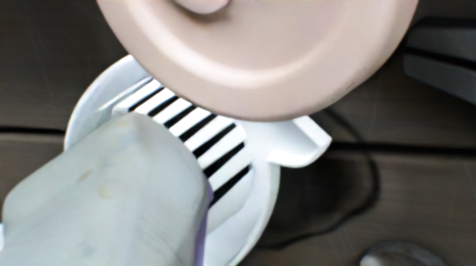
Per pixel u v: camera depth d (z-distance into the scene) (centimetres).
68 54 38.4
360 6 21.5
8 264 8.3
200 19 24.2
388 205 33.7
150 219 8.4
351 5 21.6
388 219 33.9
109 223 8.0
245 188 35.7
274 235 36.7
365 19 21.5
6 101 41.1
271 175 34.8
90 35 37.5
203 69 24.4
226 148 34.5
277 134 34.6
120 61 36.2
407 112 32.0
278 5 22.9
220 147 34.2
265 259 37.4
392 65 31.6
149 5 24.8
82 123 39.1
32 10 38.5
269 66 23.7
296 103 23.2
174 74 24.7
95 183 8.6
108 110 36.2
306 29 22.8
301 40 23.0
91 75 38.2
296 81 23.0
